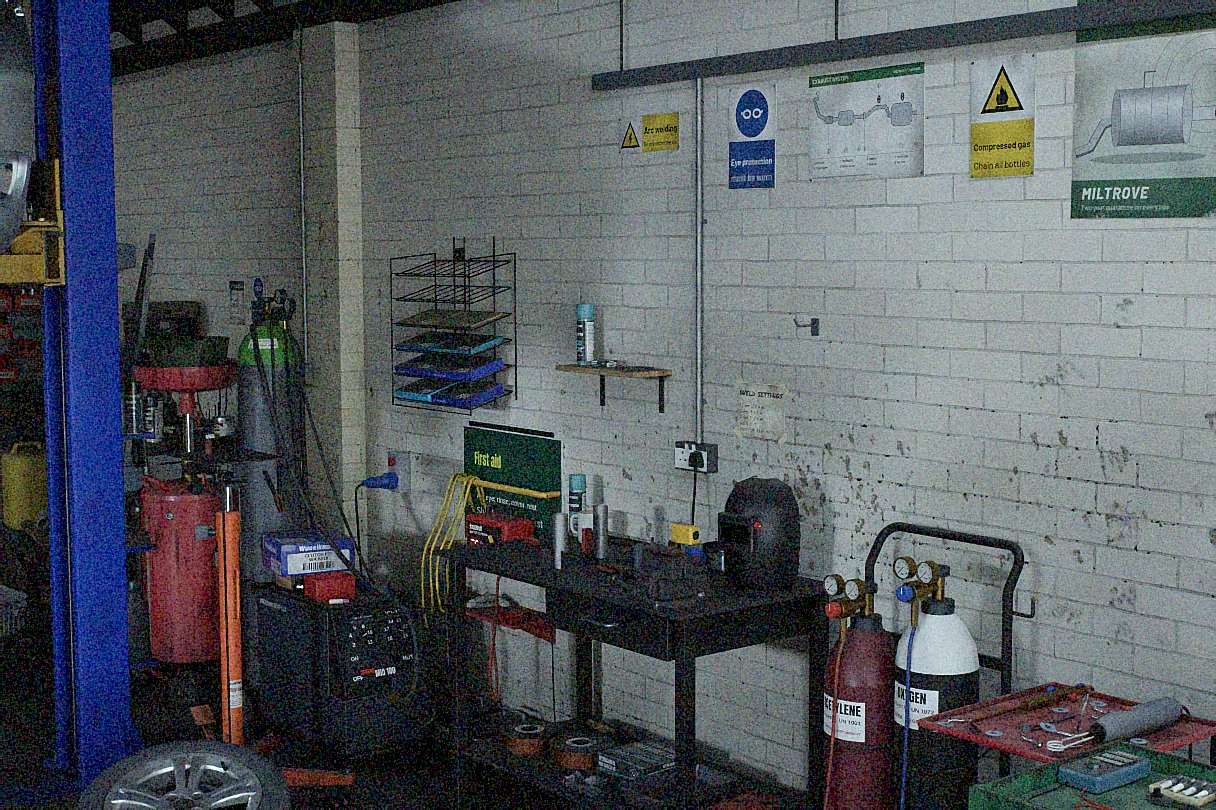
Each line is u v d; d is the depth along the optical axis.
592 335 5.263
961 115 4.114
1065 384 3.915
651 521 5.177
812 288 4.560
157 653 6.566
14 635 7.586
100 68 5.403
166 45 7.628
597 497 5.391
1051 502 3.967
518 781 5.580
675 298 5.023
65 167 5.351
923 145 4.214
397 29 6.204
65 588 5.702
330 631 5.492
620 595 4.374
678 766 4.223
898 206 4.295
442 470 6.134
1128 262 3.760
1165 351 3.698
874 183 4.356
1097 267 3.826
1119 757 3.139
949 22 4.127
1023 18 3.889
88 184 5.403
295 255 6.955
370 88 6.385
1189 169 3.622
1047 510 3.978
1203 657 3.667
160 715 6.399
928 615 3.910
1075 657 3.938
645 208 5.111
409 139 6.181
